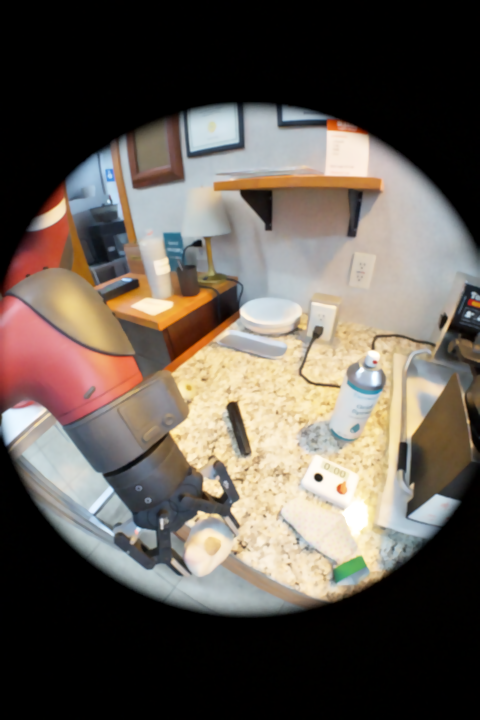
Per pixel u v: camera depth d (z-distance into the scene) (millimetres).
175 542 1001
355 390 353
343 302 795
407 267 630
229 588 842
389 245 624
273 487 374
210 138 672
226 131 637
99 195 1909
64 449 1410
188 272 727
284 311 825
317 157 582
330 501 344
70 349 154
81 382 158
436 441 308
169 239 945
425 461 321
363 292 741
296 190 664
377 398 356
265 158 648
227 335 772
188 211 713
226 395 551
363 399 354
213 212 714
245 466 407
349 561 255
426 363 601
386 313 738
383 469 384
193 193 681
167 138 707
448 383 328
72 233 1547
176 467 206
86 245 1980
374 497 347
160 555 208
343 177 427
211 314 871
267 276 888
